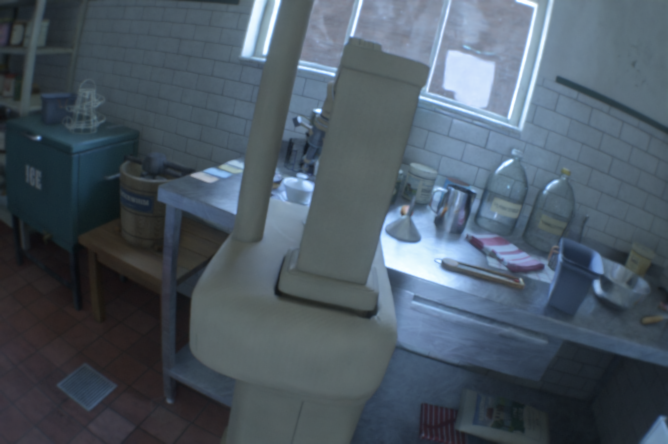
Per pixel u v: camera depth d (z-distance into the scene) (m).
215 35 1.716
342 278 0.579
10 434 0.937
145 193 1.517
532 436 1.326
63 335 1.542
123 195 1.544
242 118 1.795
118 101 1.951
